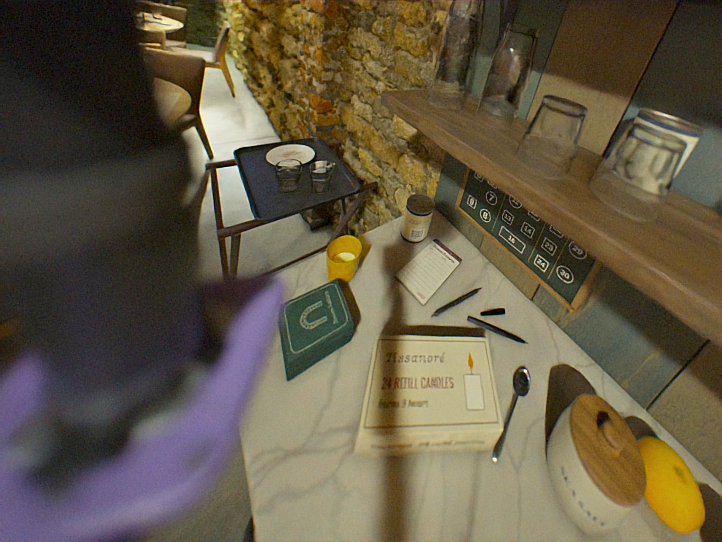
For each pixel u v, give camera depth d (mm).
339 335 421
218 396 77
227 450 69
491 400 376
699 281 223
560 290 536
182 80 1698
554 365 489
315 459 326
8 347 904
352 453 338
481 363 415
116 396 64
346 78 1322
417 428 333
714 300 207
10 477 58
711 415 395
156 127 53
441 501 320
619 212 298
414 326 493
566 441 341
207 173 1864
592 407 361
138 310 60
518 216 591
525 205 308
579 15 474
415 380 376
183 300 70
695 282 221
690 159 387
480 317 538
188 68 1702
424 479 332
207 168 912
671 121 354
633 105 430
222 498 743
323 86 1312
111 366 60
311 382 389
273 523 281
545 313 577
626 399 467
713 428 395
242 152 1006
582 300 517
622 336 472
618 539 326
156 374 69
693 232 297
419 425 335
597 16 454
